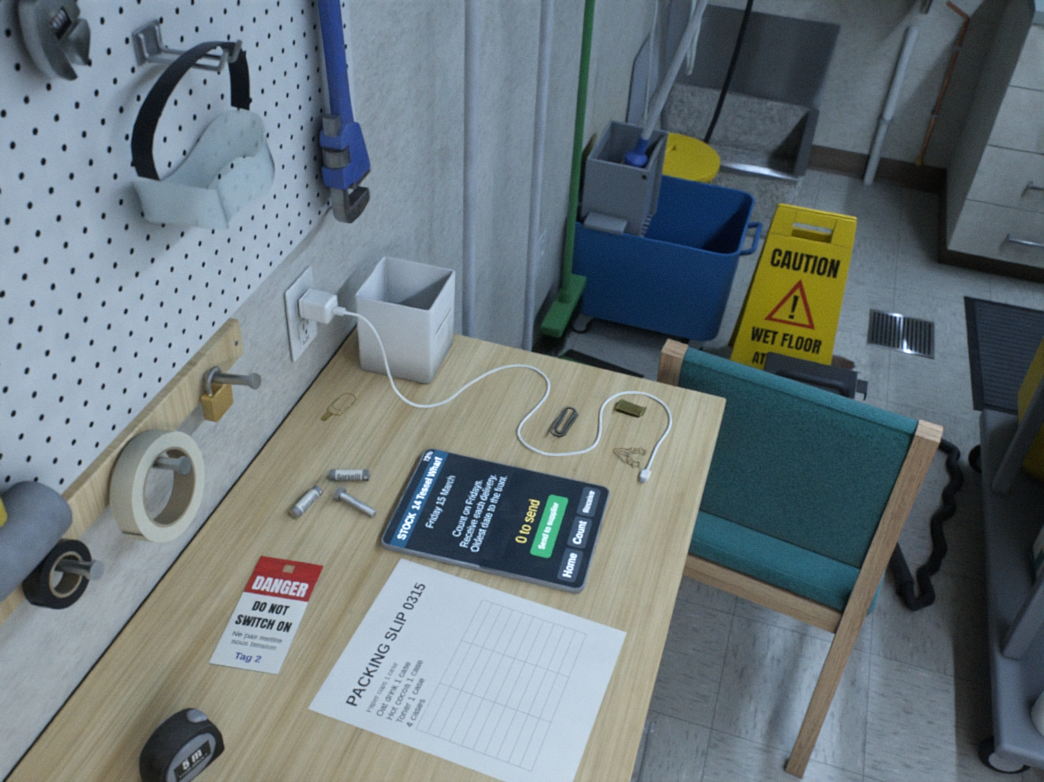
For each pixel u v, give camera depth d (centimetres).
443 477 134.5
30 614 99.6
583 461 139.9
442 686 111.8
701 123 410.0
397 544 125.4
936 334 331.4
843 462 161.7
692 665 228.7
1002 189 335.0
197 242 107.3
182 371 113.5
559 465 139.0
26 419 88.4
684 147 341.5
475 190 177.7
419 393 148.2
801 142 400.4
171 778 98.3
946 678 231.3
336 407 144.7
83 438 96.6
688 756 212.0
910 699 226.4
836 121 398.9
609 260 295.2
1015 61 313.9
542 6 198.5
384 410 145.0
